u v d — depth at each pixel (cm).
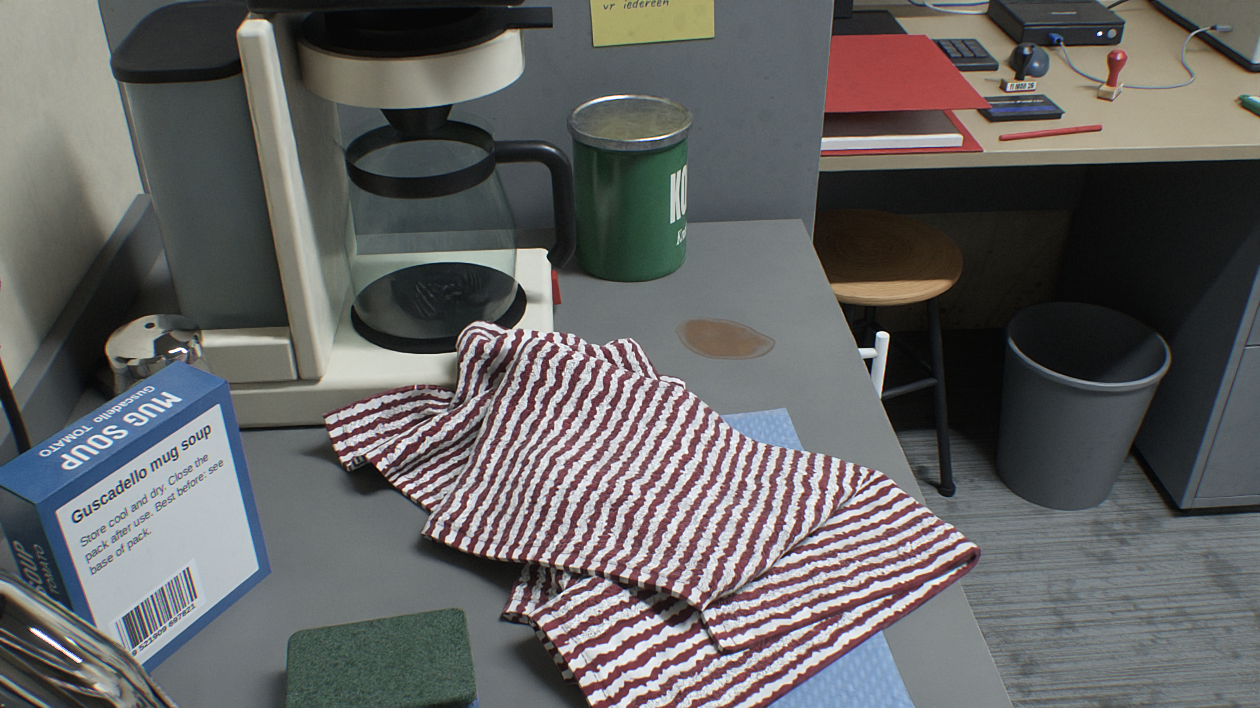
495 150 81.4
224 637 65.9
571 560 66.4
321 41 72.7
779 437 81.1
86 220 92.4
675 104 98.9
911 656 64.6
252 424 81.9
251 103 69.3
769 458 76.4
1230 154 166.0
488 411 76.6
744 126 106.5
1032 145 164.8
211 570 65.7
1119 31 199.7
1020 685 177.7
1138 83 185.9
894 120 167.9
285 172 71.9
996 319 263.0
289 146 72.2
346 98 72.7
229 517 65.8
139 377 67.2
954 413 237.0
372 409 79.9
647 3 99.7
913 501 73.5
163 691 25.0
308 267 76.3
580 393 76.1
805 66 103.8
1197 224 197.5
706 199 110.2
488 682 63.2
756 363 89.3
